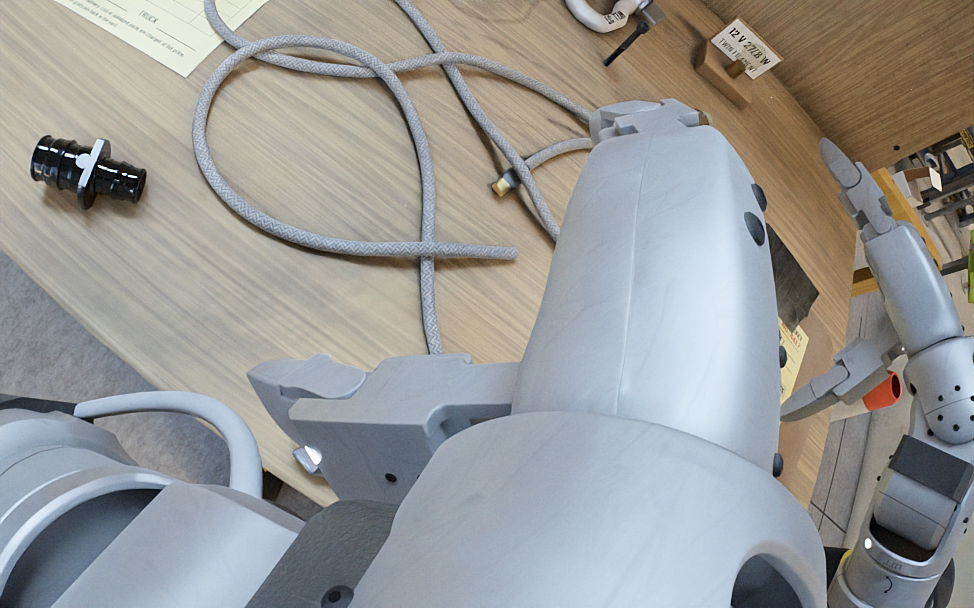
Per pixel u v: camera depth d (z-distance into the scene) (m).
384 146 0.309
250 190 0.270
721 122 0.456
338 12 0.322
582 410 0.062
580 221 0.085
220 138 0.271
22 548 0.057
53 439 0.094
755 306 0.065
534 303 0.320
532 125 0.358
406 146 0.314
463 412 0.092
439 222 0.310
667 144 0.094
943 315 0.217
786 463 0.373
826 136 0.560
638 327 0.066
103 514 0.078
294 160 0.285
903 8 0.383
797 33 0.484
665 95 0.431
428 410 0.092
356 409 0.100
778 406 0.066
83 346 0.922
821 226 0.489
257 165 0.275
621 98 0.405
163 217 0.248
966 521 0.177
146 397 0.112
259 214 0.261
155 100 0.260
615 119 0.143
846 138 0.544
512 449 0.052
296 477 0.243
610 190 0.086
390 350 0.278
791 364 0.400
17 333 0.867
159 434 0.944
